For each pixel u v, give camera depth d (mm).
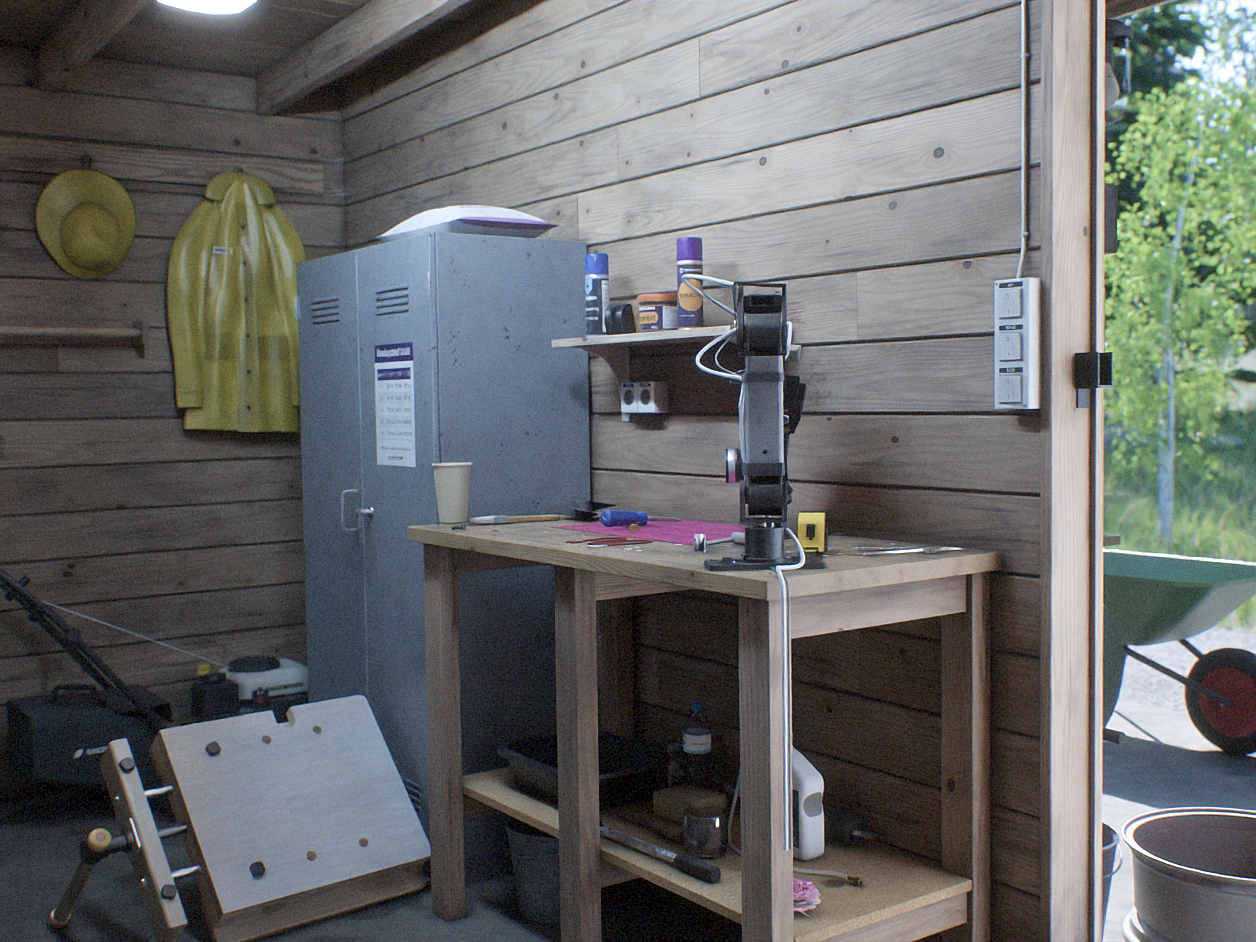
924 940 2564
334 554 3631
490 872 3267
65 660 4080
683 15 3032
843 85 2639
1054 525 2287
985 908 2407
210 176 4262
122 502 4162
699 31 2989
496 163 3726
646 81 3155
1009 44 2316
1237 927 2629
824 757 2769
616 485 3325
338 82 4465
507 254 3235
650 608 3234
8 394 3962
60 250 3992
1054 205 2257
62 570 4066
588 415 3388
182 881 3286
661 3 3095
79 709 3729
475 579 3215
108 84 4096
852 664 2690
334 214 4533
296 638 4507
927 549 2342
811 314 2741
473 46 3800
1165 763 4192
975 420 2411
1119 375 9826
